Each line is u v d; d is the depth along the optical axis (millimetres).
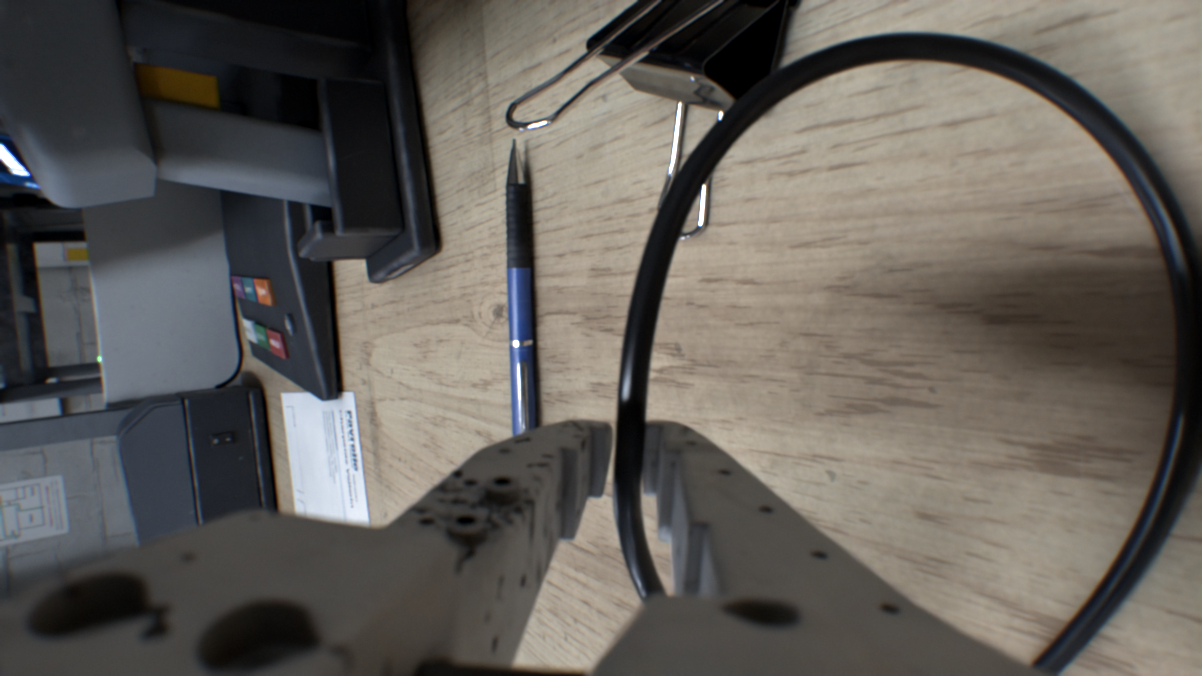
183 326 1079
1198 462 118
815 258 179
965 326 149
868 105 162
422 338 410
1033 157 135
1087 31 125
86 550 3561
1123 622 129
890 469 167
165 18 338
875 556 172
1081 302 130
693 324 218
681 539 83
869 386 169
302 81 526
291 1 363
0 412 3273
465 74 331
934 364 155
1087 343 130
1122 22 121
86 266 3545
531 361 298
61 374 2134
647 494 108
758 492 83
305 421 692
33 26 293
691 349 220
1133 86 120
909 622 58
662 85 198
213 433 835
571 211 268
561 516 97
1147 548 121
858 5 162
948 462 155
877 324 166
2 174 634
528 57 283
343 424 573
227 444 838
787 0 172
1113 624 131
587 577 285
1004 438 144
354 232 356
